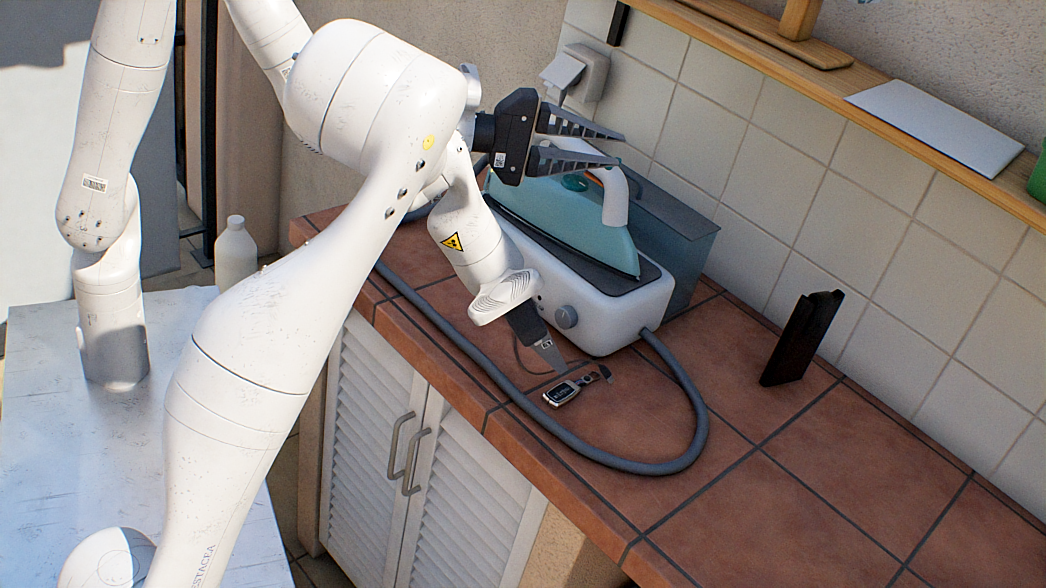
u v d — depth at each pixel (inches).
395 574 59.25
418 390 48.41
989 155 34.64
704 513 38.21
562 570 42.32
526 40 61.80
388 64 19.64
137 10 30.84
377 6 74.40
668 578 34.77
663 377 45.79
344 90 19.46
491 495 46.04
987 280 41.03
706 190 53.44
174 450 20.38
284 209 100.54
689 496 38.93
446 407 47.35
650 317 46.61
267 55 33.81
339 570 70.23
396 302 46.51
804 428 44.53
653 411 43.37
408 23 71.75
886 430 45.72
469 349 43.71
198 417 20.18
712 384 46.12
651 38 52.95
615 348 45.69
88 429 40.87
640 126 55.90
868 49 42.64
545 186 46.52
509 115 37.71
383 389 52.34
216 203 97.14
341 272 20.35
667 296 46.60
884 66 42.26
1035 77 36.31
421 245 51.53
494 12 63.41
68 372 43.67
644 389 44.66
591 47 56.94
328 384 57.52
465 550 50.38
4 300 66.84
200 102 96.80
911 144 34.65
